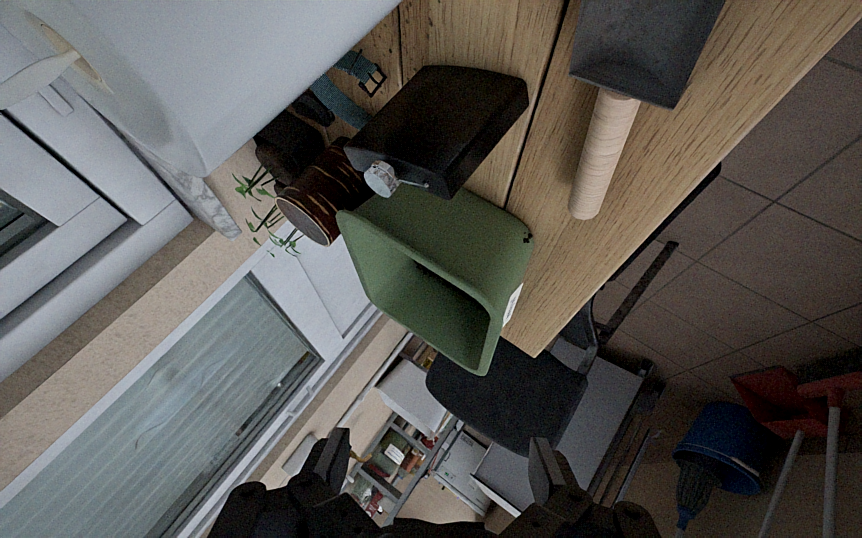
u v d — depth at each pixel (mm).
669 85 252
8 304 570
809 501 1711
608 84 261
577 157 343
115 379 705
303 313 1246
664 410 2476
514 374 1427
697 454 2087
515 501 1977
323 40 178
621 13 242
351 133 520
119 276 648
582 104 305
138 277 661
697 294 1610
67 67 176
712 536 2062
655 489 2765
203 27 141
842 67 907
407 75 387
